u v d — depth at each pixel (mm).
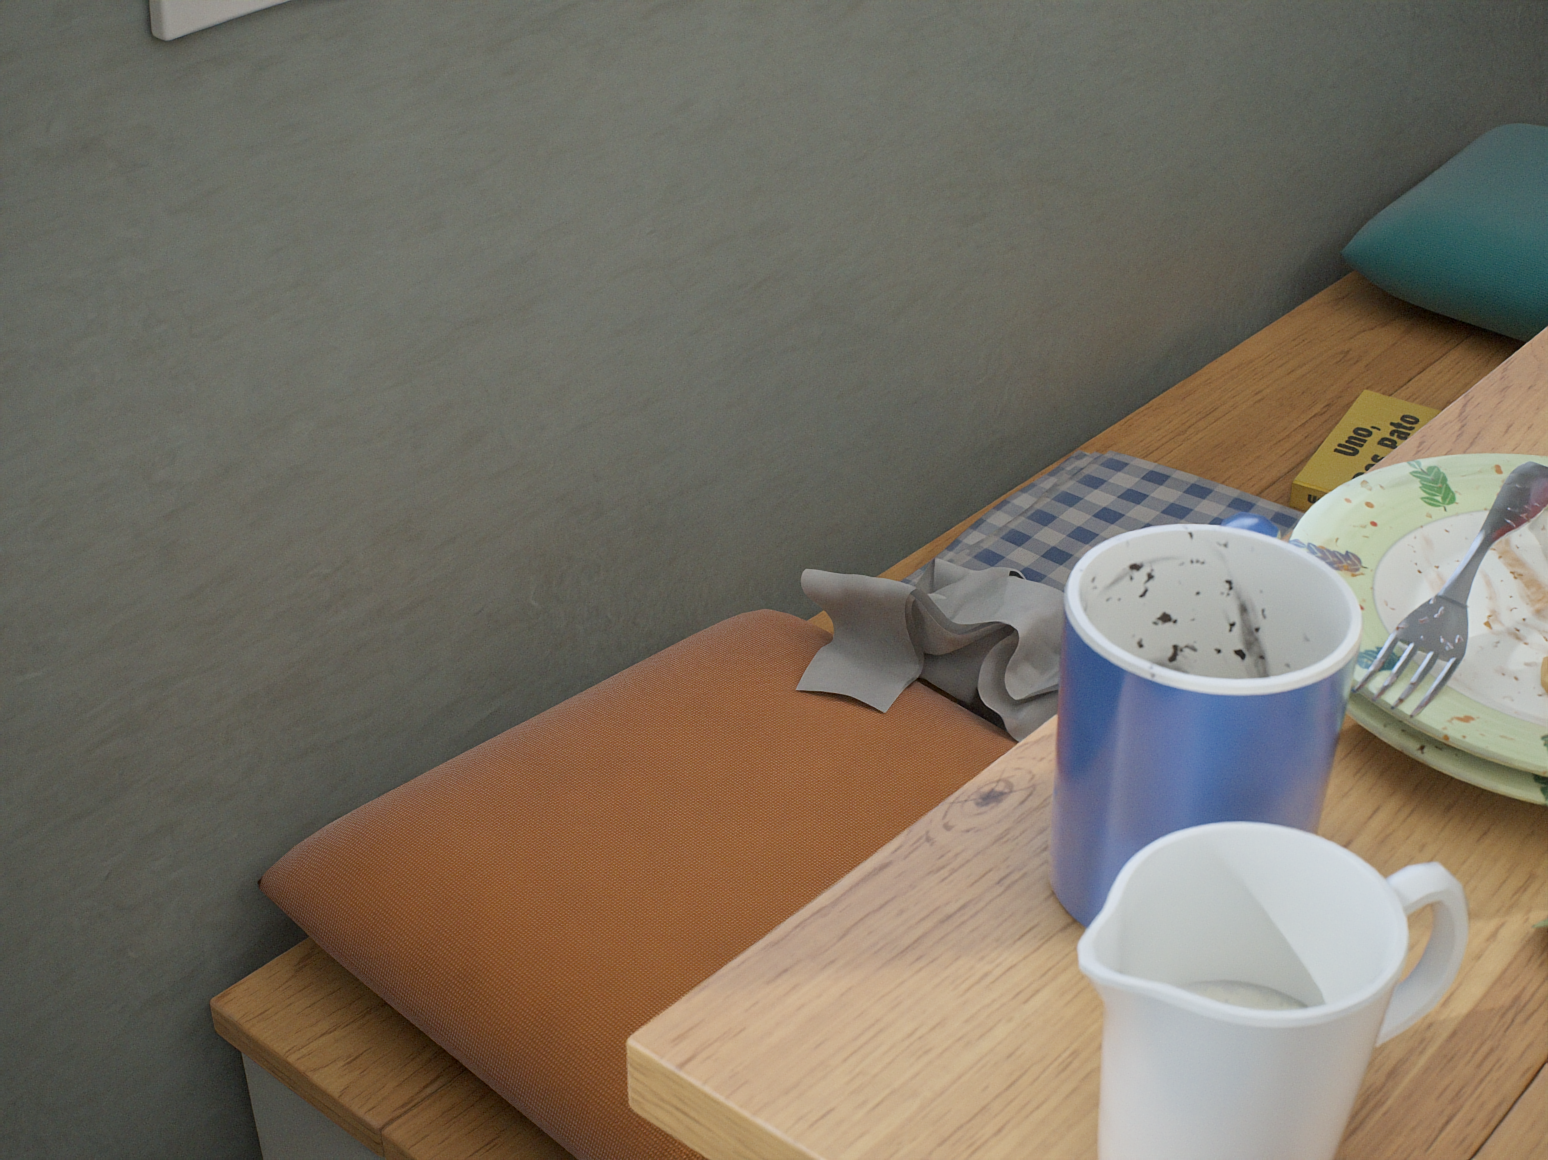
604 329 1118
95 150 840
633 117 1077
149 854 1000
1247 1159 523
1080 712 612
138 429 910
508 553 1123
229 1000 1025
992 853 673
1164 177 1502
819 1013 613
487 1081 943
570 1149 909
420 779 1043
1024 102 1336
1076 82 1373
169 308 900
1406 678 703
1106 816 617
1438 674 714
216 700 1001
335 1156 1040
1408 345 1627
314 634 1036
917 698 1095
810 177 1202
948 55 1259
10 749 913
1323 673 586
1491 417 913
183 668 978
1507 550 790
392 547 1056
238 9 854
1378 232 1639
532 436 1105
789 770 1037
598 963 928
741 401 1227
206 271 908
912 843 676
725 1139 592
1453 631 721
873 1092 588
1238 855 555
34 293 843
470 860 982
